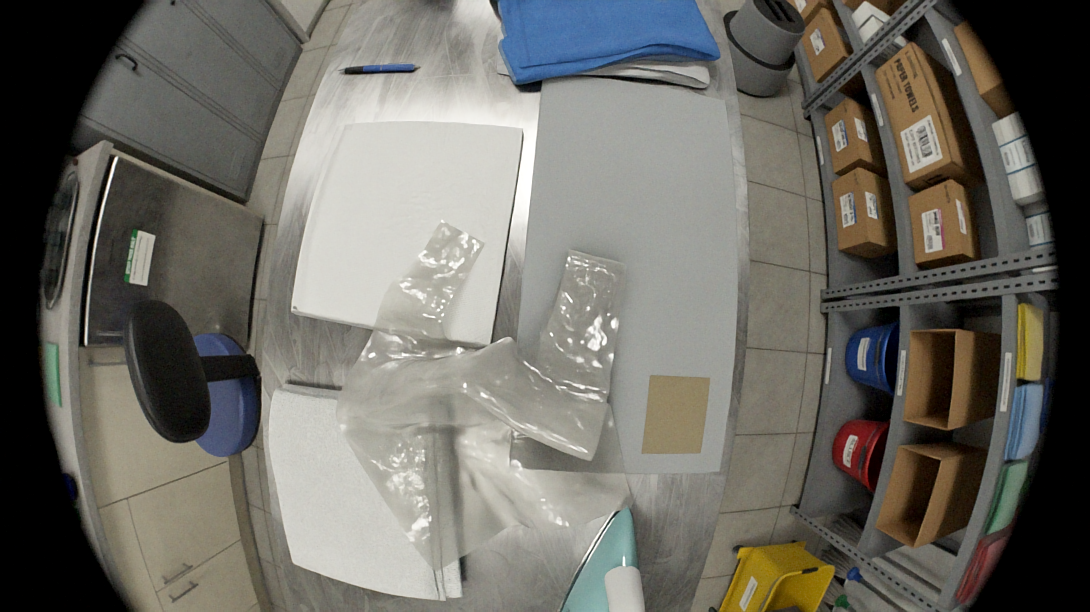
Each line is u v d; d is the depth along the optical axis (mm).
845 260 1206
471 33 417
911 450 712
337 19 1376
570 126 402
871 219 1022
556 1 399
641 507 389
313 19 1342
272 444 349
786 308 1299
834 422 1177
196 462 929
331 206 396
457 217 395
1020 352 374
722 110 403
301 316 400
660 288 393
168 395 462
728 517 1262
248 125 1176
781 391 1284
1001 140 393
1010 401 379
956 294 594
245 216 1159
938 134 610
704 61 400
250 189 1318
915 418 757
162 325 505
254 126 1218
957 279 597
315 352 398
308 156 410
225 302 1105
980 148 443
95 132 435
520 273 401
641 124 402
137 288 656
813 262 1307
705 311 392
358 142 400
